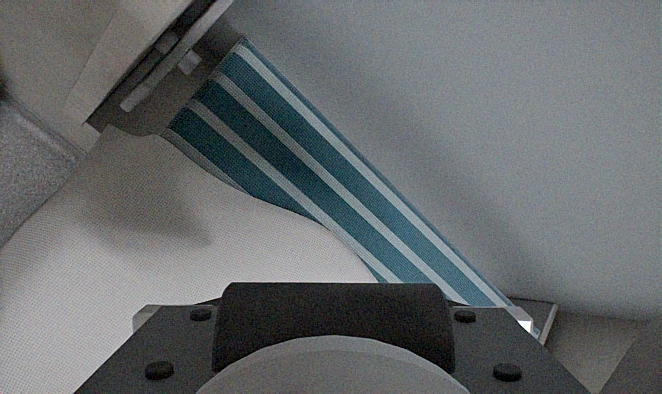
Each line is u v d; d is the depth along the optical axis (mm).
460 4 251
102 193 251
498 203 376
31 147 1005
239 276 286
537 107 280
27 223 256
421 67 301
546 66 254
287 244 302
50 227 247
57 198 260
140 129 382
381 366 81
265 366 83
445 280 370
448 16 261
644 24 207
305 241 309
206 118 282
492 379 110
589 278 394
